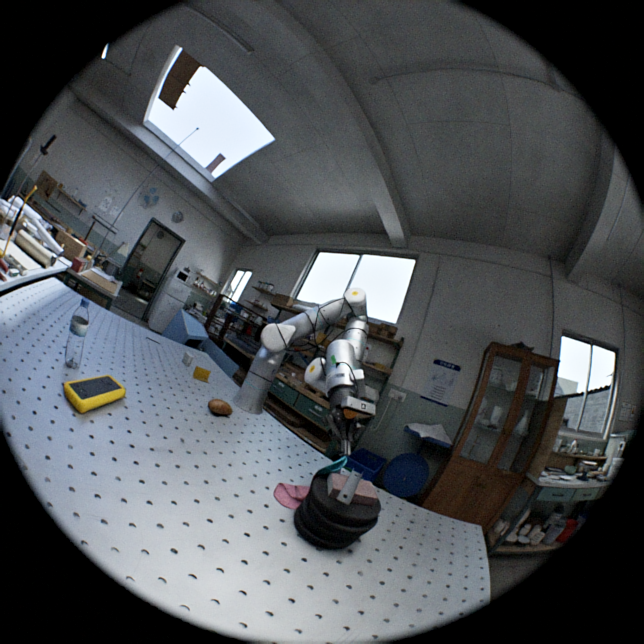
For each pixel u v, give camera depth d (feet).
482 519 2.193
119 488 0.434
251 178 9.047
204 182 10.157
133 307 12.864
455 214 6.119
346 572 0.502
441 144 3.975
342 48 2.135
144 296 18.848
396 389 6.386
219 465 1.258
